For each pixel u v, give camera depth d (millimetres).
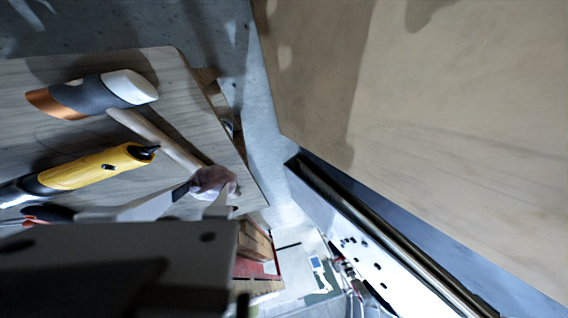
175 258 52
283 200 1875
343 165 629
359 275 7311
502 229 295
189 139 226
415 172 382
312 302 6220
